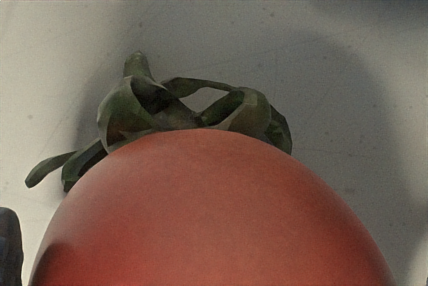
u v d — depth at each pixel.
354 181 0.150
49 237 0.104
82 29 0.149
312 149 0.150
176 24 0.150
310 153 0.150
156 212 0.093
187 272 0.087
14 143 0.147
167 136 0.109
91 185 0.104
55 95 0.148
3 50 0.148
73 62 0.149
